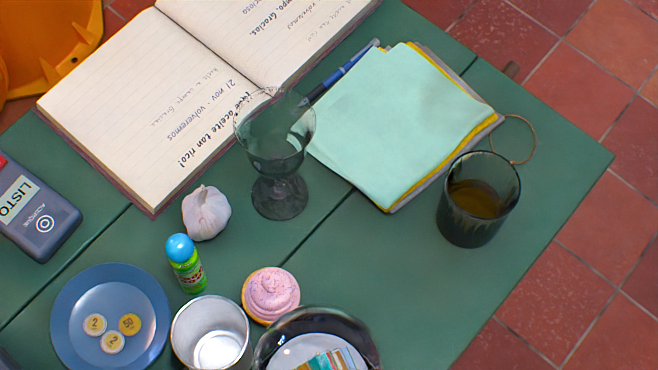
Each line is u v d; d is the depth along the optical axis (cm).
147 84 96.4
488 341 178.5
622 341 178.7
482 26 214.8
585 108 204.6
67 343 83.3
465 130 93.3
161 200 90.0
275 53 97.9
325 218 91.5
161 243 89.4
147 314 85.4
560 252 187.8
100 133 93.5
